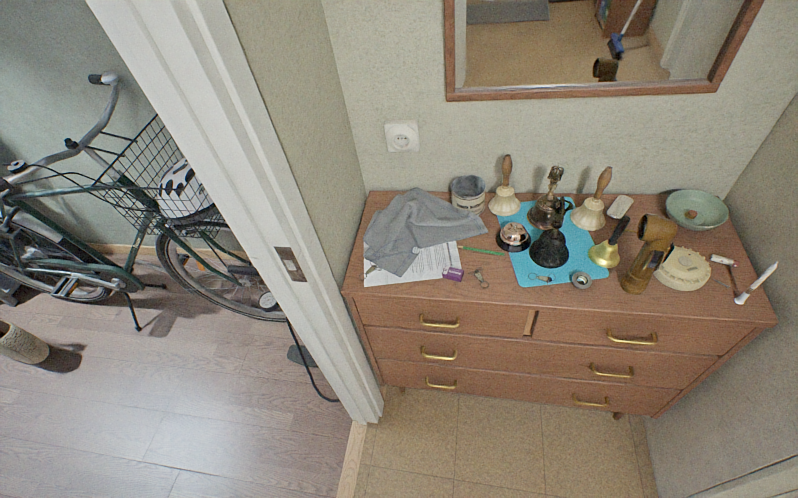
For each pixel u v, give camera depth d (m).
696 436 1.093
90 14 1.249
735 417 0.938
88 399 1.784
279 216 0.690
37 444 1.684
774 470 0.816
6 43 1.383
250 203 0.661
